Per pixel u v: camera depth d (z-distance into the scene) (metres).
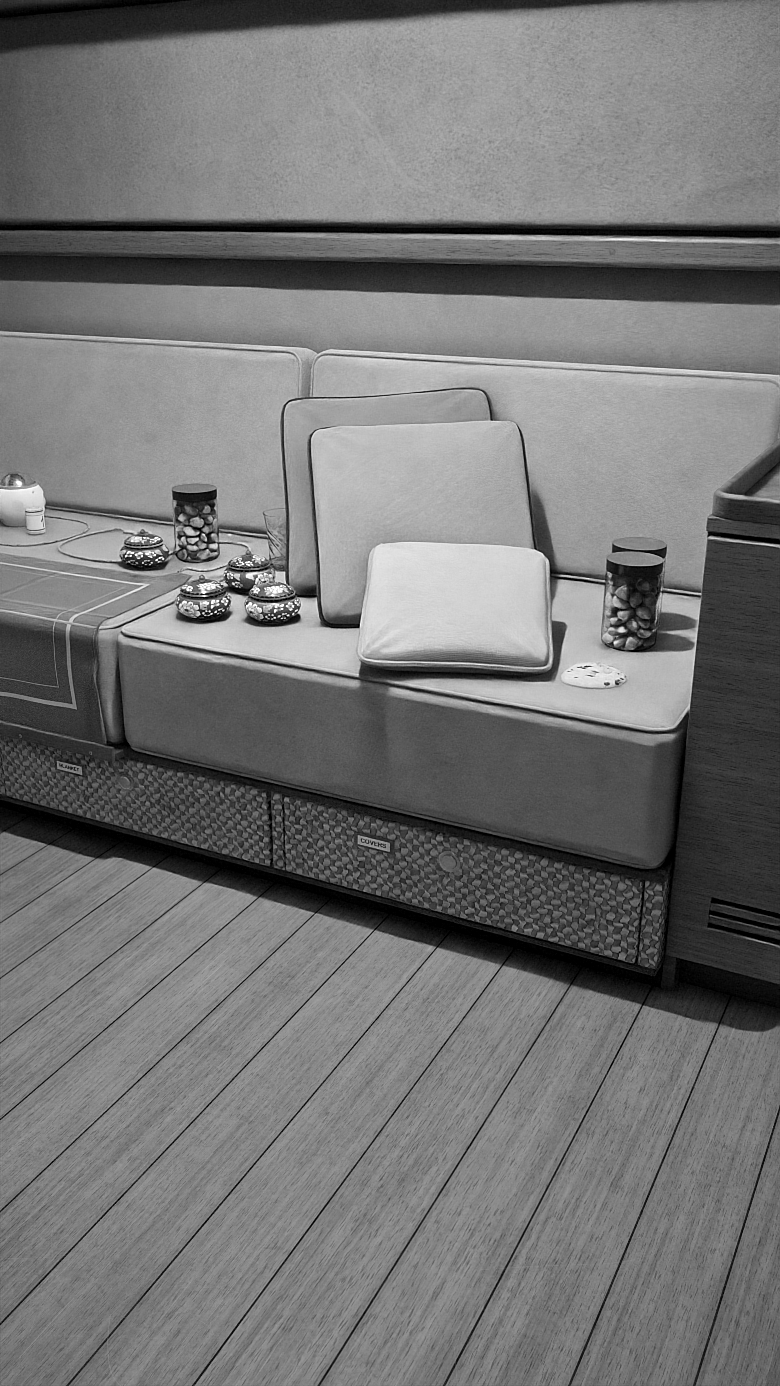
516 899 1.921
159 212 2.628
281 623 2.133
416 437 2.192
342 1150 1.582
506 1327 1.330
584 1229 1.459
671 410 2.221
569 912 1.884
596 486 2.315
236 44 2.416
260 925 2.082
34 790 2.350
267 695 1.998
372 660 1.877
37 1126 1.622
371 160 2.371
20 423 2.908
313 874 2.097
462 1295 1.369
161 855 2.308
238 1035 1.803
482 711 1.824
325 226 2.481
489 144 2.258
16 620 2.204
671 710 1.768
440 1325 1.332
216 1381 1.267
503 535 2.136
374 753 1.939
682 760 1.777
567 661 1.956
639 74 2.103
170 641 2.061
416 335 2.502
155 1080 1.709
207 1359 1.291
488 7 2.178
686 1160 1.566
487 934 2.035
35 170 2.734
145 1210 1.485
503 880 1.920
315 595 2.278
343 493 2.135
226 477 2.684
